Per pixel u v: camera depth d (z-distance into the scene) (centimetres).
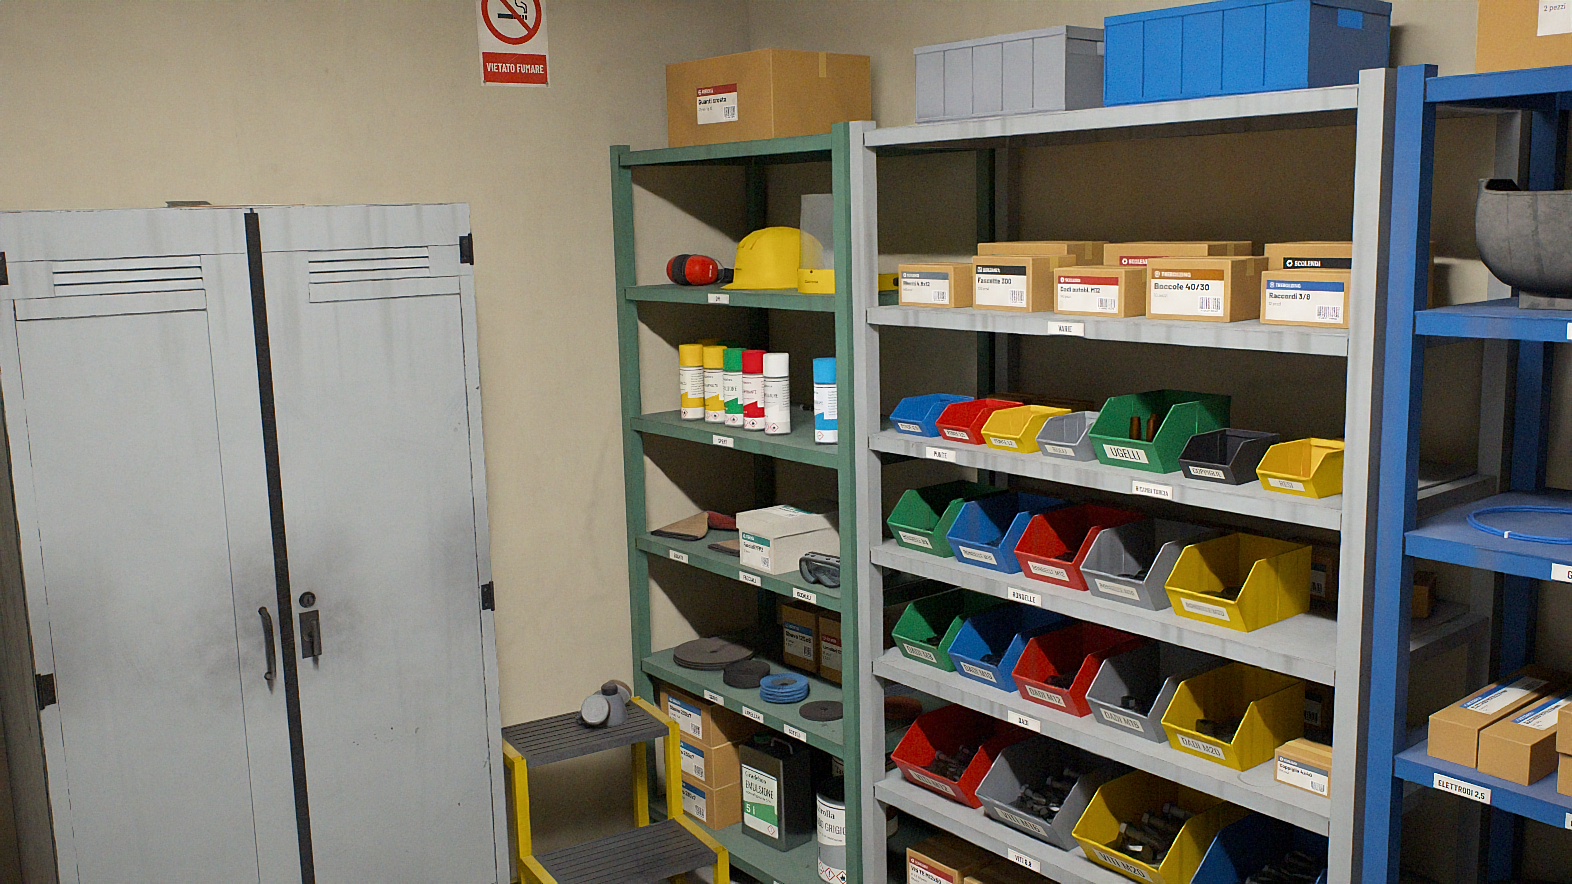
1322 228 269.7
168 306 266.1
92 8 293.4
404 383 298.6
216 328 272.2
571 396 377.2
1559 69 186.3
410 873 312.1
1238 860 261.6
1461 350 251.4
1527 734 207.0
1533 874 252.6
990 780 296.0
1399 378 208.4
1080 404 300.8
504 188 358.0
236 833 286.1
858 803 324.1
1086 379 319.7
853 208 299.4
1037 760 305.6
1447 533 210.0
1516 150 235.0
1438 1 247.2
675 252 393.6
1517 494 237.6
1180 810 283.2
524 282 364.5
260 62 316.2
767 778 367.0
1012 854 284.6
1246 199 281.9
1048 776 308.7
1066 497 328.6
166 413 268.5
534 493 373.2
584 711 354.8
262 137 318.3
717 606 417.0
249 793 286.9
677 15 385.4
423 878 314.3
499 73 353.4
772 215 403.0
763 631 415.3
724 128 345.4
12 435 251.6
